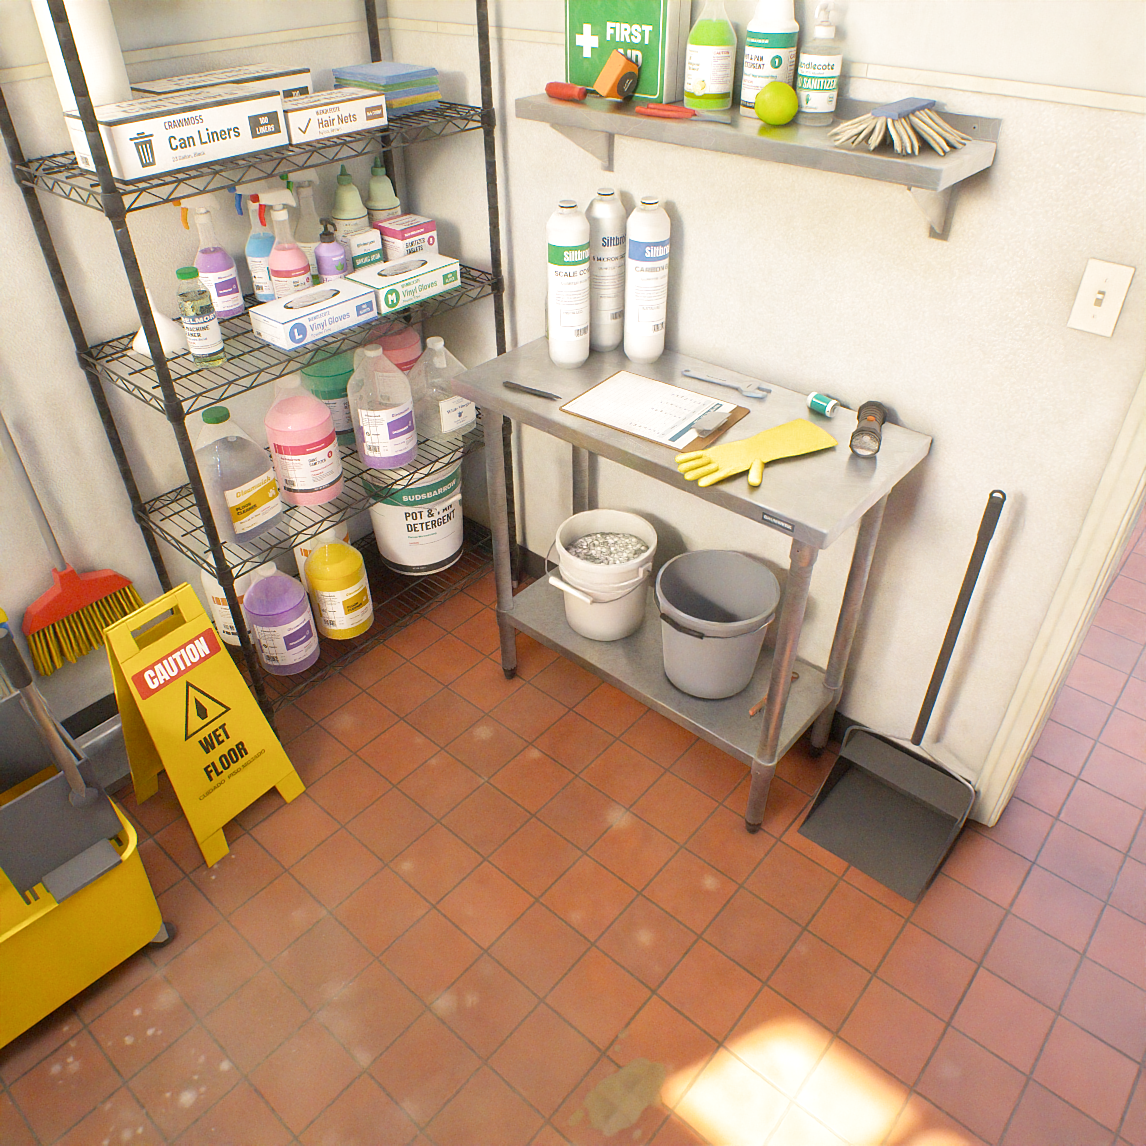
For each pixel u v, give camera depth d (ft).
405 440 7.236
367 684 8.031
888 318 5.424
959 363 5.261
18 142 5.302
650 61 5.293
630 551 7.086
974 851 6.561
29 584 6.591
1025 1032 5.493
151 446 6.908
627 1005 5.683
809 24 4.909
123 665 5.740
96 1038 5.516
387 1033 5.550
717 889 6.346
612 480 7.773
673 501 7.398
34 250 5.721
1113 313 4.568
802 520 4.825
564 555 6.830
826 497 5.003
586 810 6.909
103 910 5.291
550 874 6.460
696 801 6.966
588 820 6.835
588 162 6.356
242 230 6.766
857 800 6.940
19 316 5.811
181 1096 5.244
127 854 5.235
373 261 7.001
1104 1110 5.113
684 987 5.773
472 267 7.681
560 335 6.189
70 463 6.470
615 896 6.311
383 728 7.607
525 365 6.427
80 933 5.236
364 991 5.769
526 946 6.014
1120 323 4.584
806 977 5.814
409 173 7.648
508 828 6.783
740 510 5.070
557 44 6.056
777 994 5.726
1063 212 4.519
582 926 6.129
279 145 5.386
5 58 5.170
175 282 6.531
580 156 6.377
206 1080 5.319
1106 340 4.667
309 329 6.072
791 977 5.816
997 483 5.452
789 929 6.090
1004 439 5.293
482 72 6.254
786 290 5.796
